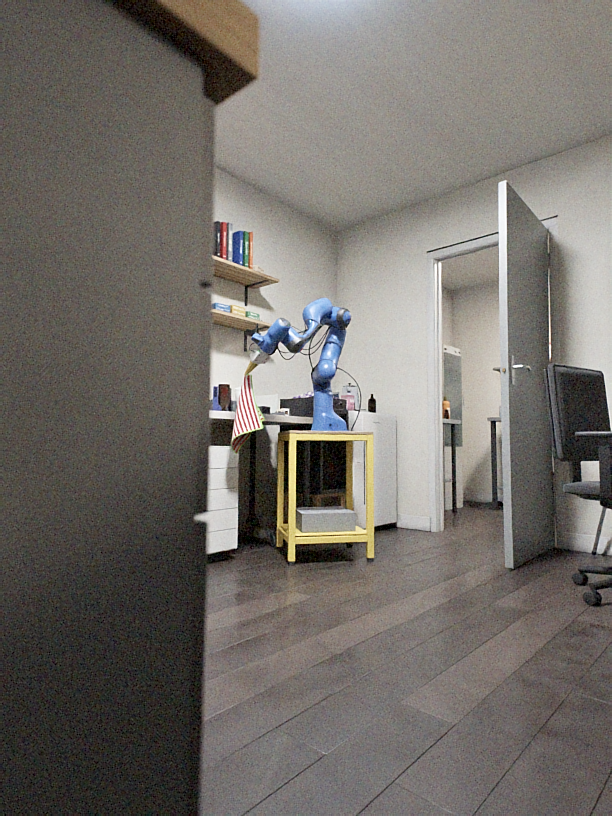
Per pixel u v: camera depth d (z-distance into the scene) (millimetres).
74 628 231
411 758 1022
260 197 3759
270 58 2500
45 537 223
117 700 245
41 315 226
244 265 3318
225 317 3202
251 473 3486
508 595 2133
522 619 1840
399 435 3915
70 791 228
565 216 3235
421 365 3826
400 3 2203
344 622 1780
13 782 212
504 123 2987
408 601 2026
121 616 248
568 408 2260
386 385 4017
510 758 1030
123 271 256
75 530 233
